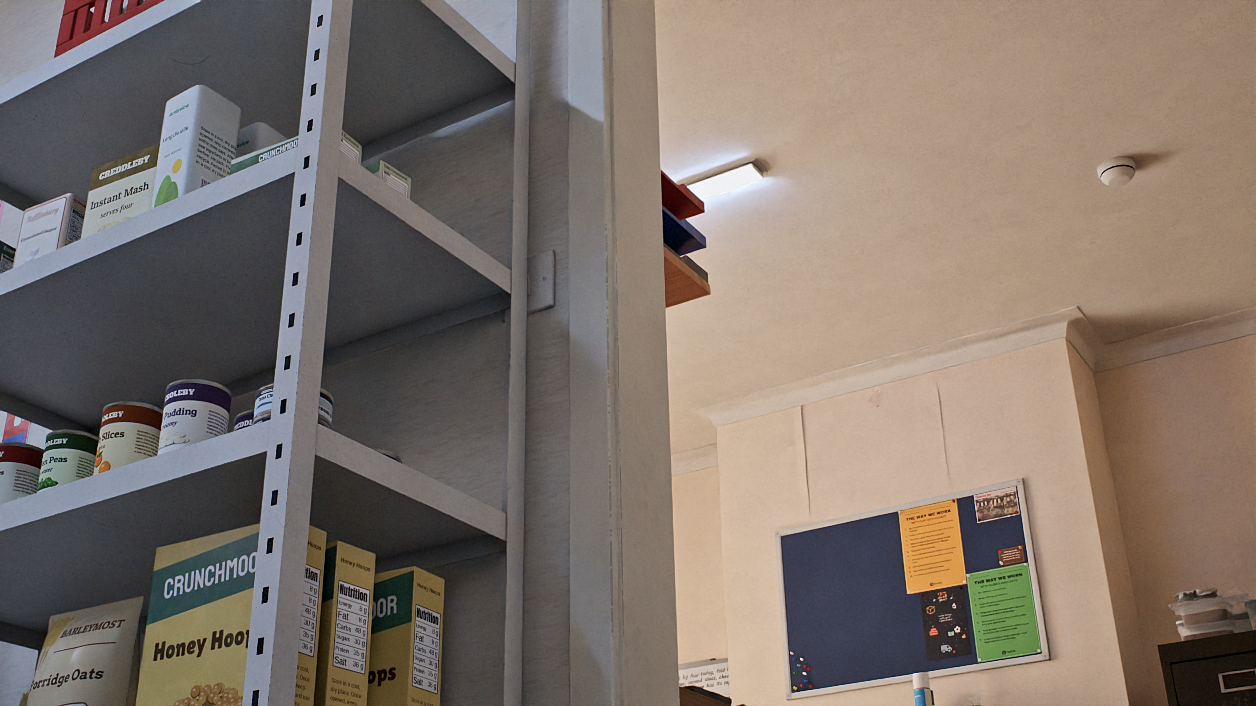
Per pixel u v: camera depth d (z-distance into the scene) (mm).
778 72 3681
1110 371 5140
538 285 1923
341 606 1547
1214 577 4689
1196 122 3915
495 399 1900
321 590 1516
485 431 1888
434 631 1658
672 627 1755
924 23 3519
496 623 1760
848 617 4939
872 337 5032
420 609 1644
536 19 2143
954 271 4625
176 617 1522
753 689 5040
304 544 1428
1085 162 4078
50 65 2017
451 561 1803
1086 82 3745
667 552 1792
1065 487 4709
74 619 1659
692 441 5834
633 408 1811
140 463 1572
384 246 1822
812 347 5093
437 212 2100
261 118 2142
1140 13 3502
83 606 2026
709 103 3793
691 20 3492
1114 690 4389
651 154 2050
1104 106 3841
